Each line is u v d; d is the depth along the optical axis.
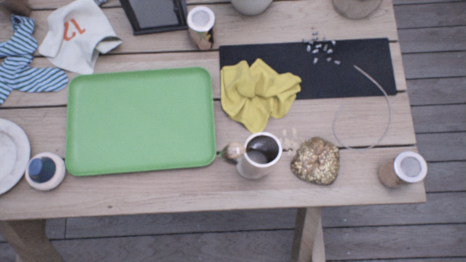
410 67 1.835
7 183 0.948
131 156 0.973
